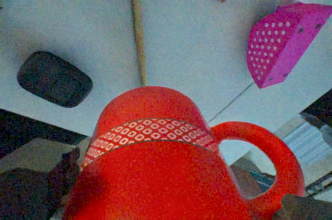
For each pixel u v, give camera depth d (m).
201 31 0.303
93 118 0.347
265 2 0.305
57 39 0.249
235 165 1.798
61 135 0.650
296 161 0.084
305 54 0.410
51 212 0.057
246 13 0.307
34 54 0.229
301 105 0.538
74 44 0.259
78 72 0.257
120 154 0.070
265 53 0.310
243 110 0.470
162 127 0.081
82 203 0.060
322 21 0.255
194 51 0.322
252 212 0.067
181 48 0.311
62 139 0.661
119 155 0.069
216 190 0.059
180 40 0.302
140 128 0.080
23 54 0.248
